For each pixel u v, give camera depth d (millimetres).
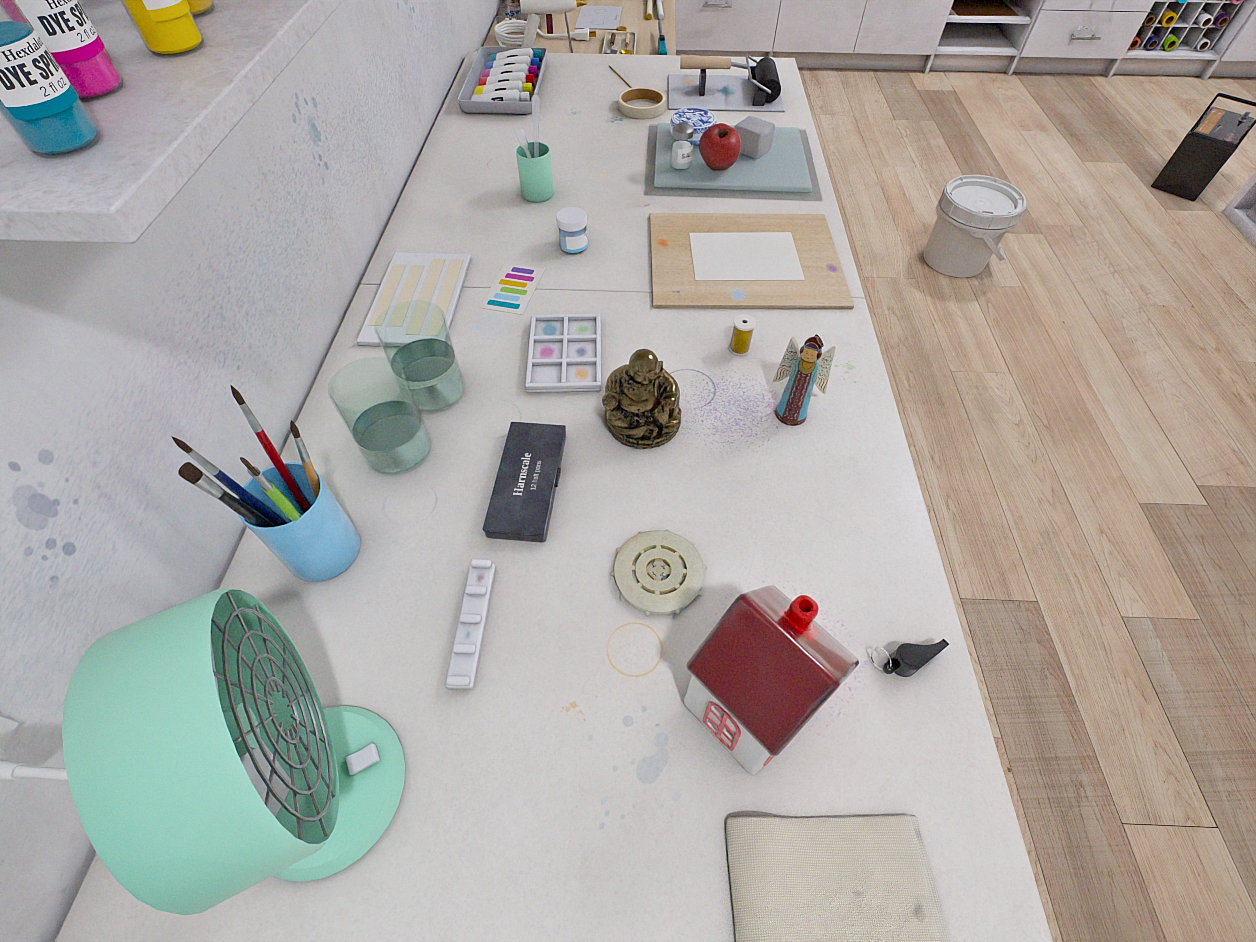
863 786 491
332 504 555
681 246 906
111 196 294
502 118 1149
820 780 494
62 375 435
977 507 1606
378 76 921
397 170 1002
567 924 438
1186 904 1109
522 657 551
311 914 441
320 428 706
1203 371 1903
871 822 472
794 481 666
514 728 516
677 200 989
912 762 502
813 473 672
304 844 326
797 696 405
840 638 563
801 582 596
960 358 1932
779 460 682
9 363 398
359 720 503
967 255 2095
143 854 281
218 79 369
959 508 1604
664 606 573
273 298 679
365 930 436
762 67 1185
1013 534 1559
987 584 1478
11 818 409
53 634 435
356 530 615
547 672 544
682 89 1215
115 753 282
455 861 460
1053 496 1627
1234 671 1356
